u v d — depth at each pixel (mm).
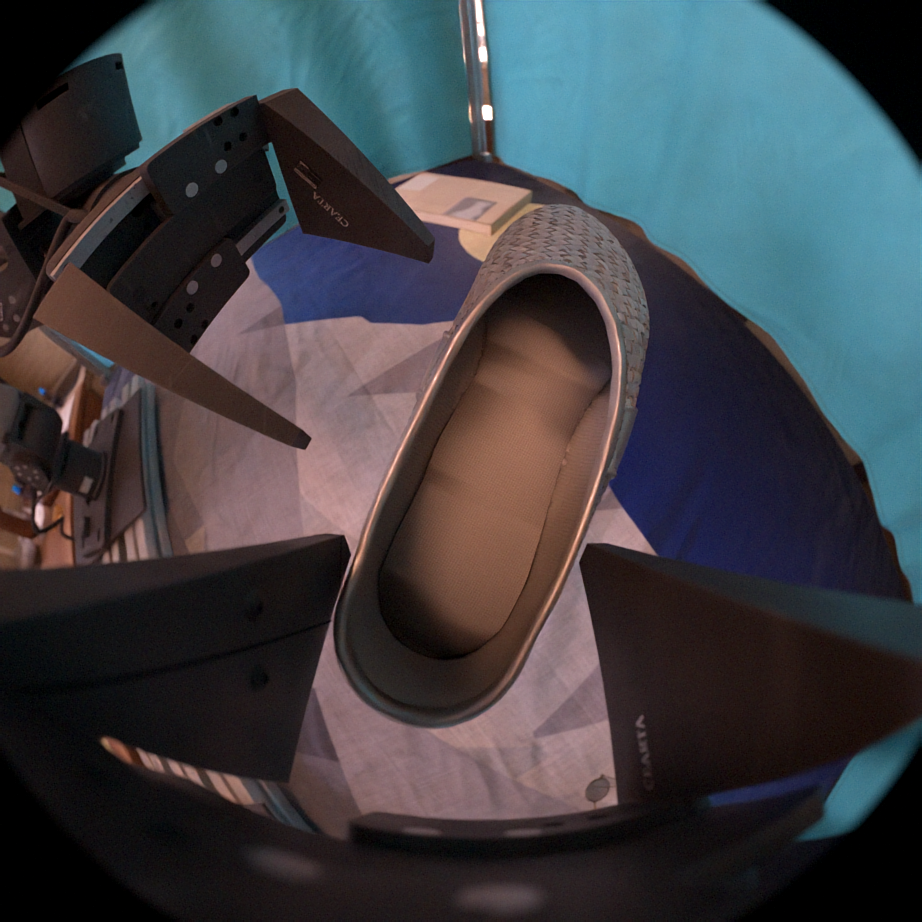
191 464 299
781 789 102
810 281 202
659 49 134
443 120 429
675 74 152
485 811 161
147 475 281
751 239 234
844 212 111
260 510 272
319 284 382
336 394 310
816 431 245
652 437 265
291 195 109
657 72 167
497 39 251
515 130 410
